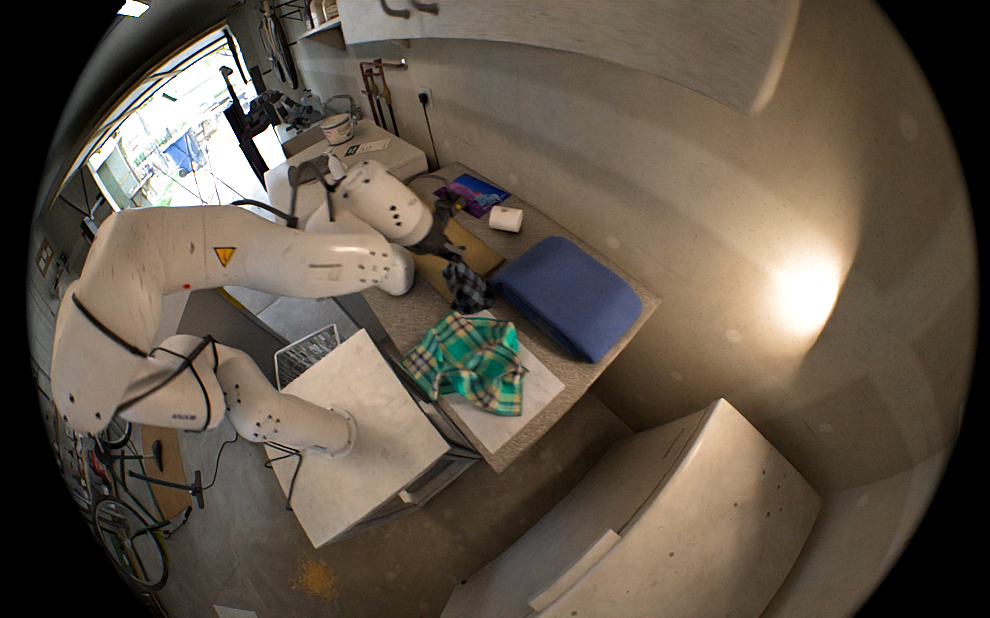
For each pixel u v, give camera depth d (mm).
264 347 1300
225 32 1090
